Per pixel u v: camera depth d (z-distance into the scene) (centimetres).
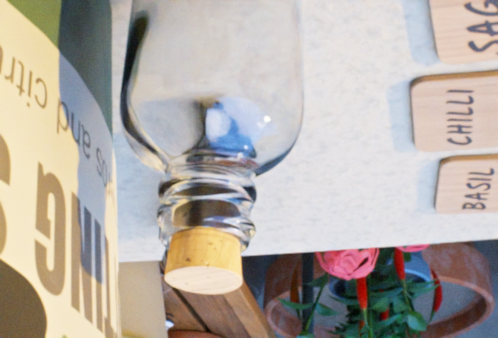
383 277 125.1
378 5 25.3
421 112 29.9
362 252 74.8
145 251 42.1
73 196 18.3
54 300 16.4
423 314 191.6
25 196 16.3
